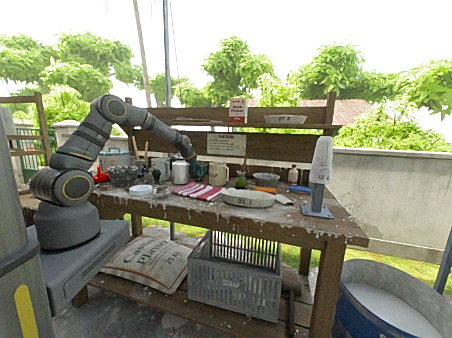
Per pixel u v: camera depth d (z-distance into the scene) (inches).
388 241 69.03
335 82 446.03
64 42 643.22
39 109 67.80
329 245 24.59
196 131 51.96
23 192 62.50
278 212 27.89
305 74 473.87
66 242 17.74
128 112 22.94
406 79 401.55
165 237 76.50
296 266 62.06
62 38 571.55
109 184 39.05
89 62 697.63
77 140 18.87
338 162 69.28
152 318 43.01
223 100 666.38
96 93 625.80
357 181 68.59
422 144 112.82
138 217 61.16
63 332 39.32
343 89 506.99
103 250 19.38
